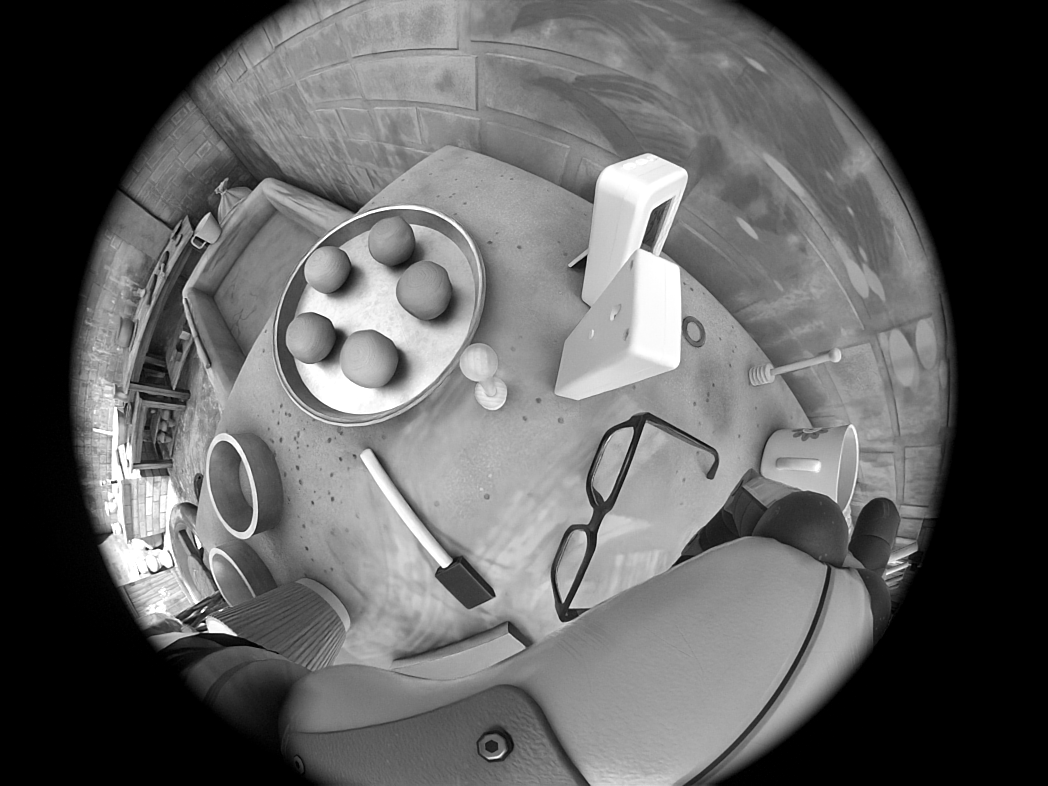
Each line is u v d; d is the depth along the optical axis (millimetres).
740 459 189
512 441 181
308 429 172
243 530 122
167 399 704
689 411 192
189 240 485
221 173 554
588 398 189
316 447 170
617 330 86
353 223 183
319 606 122
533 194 216
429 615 154
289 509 159
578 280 203
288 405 173
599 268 150
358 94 181
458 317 189
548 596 163
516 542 169
